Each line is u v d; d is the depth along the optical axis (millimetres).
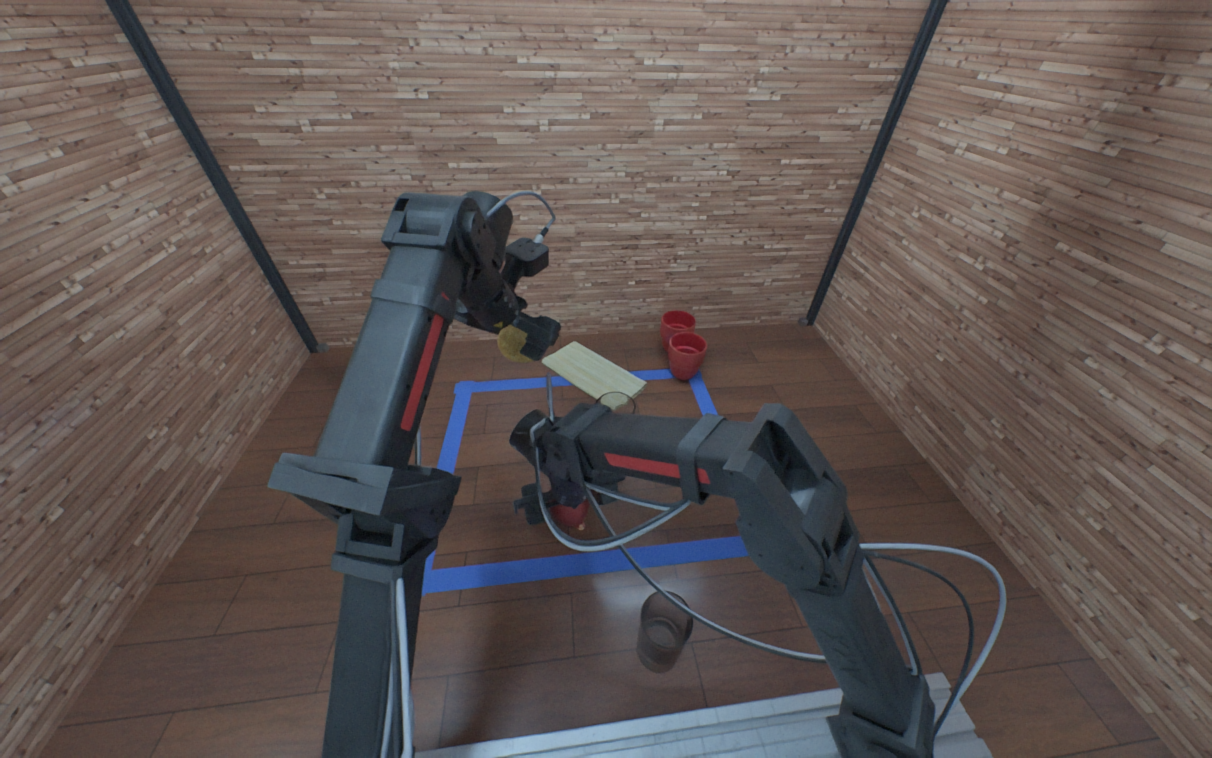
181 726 509
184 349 706
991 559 687
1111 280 539
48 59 539
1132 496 532
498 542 692
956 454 772
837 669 378
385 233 359
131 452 611
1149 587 521
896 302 889
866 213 959
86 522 549
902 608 627
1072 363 586
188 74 692
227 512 722
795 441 332
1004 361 677
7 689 464
